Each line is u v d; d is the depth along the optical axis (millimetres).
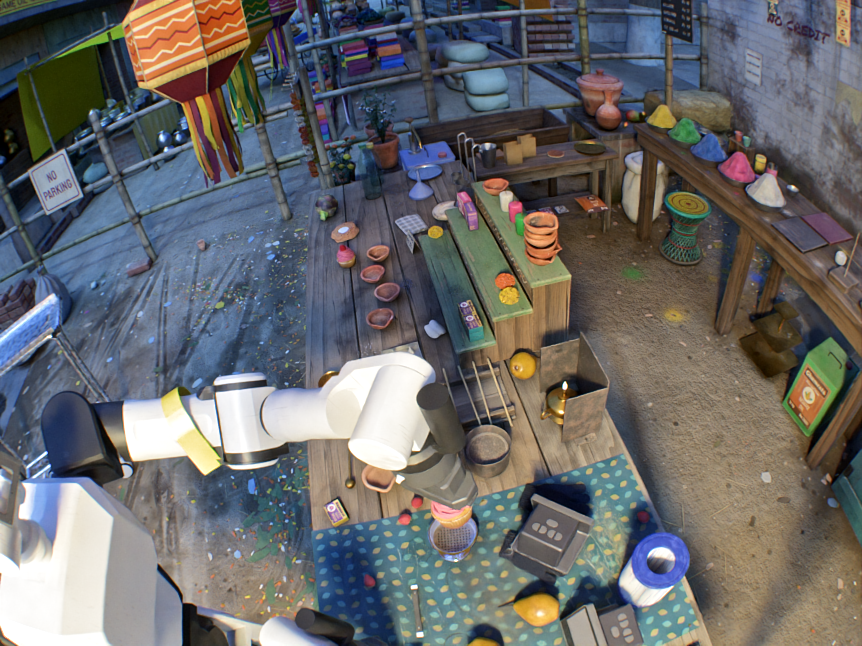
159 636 464
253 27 815
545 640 719
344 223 1830
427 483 588
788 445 1690
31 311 1672
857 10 1507
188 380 2539
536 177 2702
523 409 1126
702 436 1845
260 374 659
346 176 2892
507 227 1284
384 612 803
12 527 308
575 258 2870
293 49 2140
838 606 1064
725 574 1371
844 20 1014
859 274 1343
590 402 963
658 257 2779
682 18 2132
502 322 1163
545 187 3564
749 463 1688
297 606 1552
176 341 2812
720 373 2069
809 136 2562
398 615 796
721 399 1961
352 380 579
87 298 3458
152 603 473
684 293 2514
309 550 1736
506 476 1000
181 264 3531
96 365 2760
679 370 2132
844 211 2424
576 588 787
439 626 771
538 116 3285
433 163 2230
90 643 322
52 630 295
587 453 1008
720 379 2044
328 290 1567
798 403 1730
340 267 1654
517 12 3047
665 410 1985
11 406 2552
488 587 820
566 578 807
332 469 1068
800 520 1418
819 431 1686
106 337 2979
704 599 1325
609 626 639
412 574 860
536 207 2974
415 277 1553
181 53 538
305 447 2119
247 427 624
